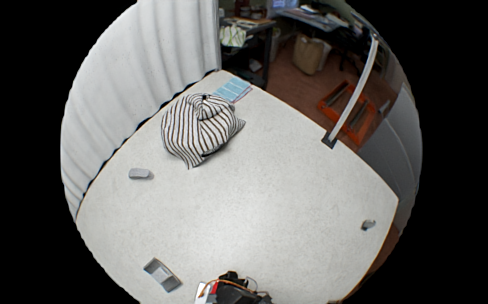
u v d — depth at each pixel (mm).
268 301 272
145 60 535
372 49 273
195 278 429
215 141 560
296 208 553
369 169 616
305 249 481
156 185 584
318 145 670
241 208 555
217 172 614
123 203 539
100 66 351
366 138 1627
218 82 840
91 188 549
